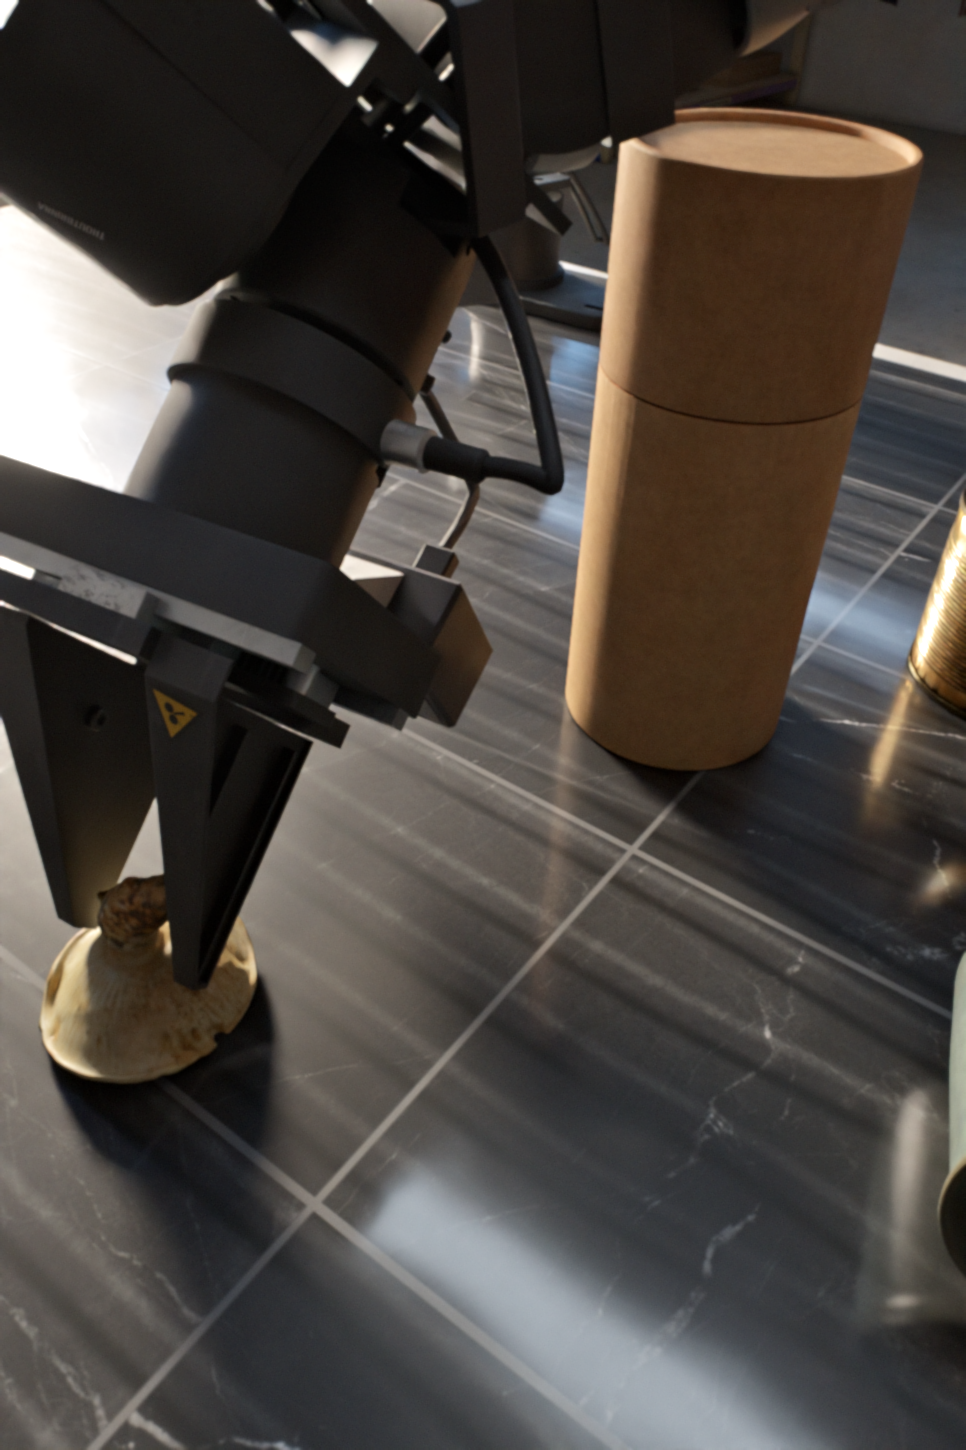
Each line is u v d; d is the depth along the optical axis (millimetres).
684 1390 243
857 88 5659
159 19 209
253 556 236
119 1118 288
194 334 260
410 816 379
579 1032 314
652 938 341
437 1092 298
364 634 251
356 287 257
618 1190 278
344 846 367
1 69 202
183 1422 234
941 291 3555
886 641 470
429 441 264
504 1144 287
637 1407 240
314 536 261
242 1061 303
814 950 339
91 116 212
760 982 329
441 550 360
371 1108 293
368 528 529
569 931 342
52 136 213
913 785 400
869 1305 258
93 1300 253
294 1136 286
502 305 269
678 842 373
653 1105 297
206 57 216
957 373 715
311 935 338
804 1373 246
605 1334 251
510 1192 277
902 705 436
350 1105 294
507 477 260
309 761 399
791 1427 237
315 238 256
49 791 276
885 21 5431
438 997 322
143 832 369
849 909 353
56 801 279
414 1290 257
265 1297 255
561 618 475
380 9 268
